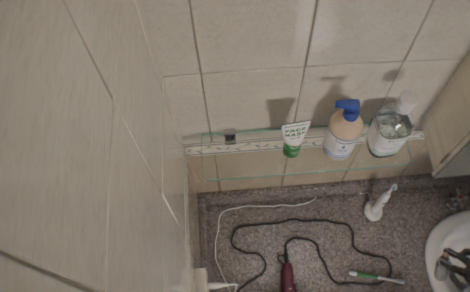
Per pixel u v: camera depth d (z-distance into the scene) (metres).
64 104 0.318
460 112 0.890
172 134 0.920
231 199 1.466
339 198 1.512
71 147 0.327
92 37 0.396
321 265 1.412
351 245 1.439
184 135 1.068
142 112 0.617
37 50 0.273
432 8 0.715
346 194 1.518
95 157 0.385
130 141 0.529
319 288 1.379
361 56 0.830
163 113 0.814
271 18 0.717
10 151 0.230
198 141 1.103
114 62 0.474
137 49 0.609
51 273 0.274
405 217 1.479
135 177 0.541
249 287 1.383
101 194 0.394
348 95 0.959
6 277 0.212
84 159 0.355
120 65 0.504
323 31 0.756
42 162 0.272
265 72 0.856
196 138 1.088
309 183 1.445
